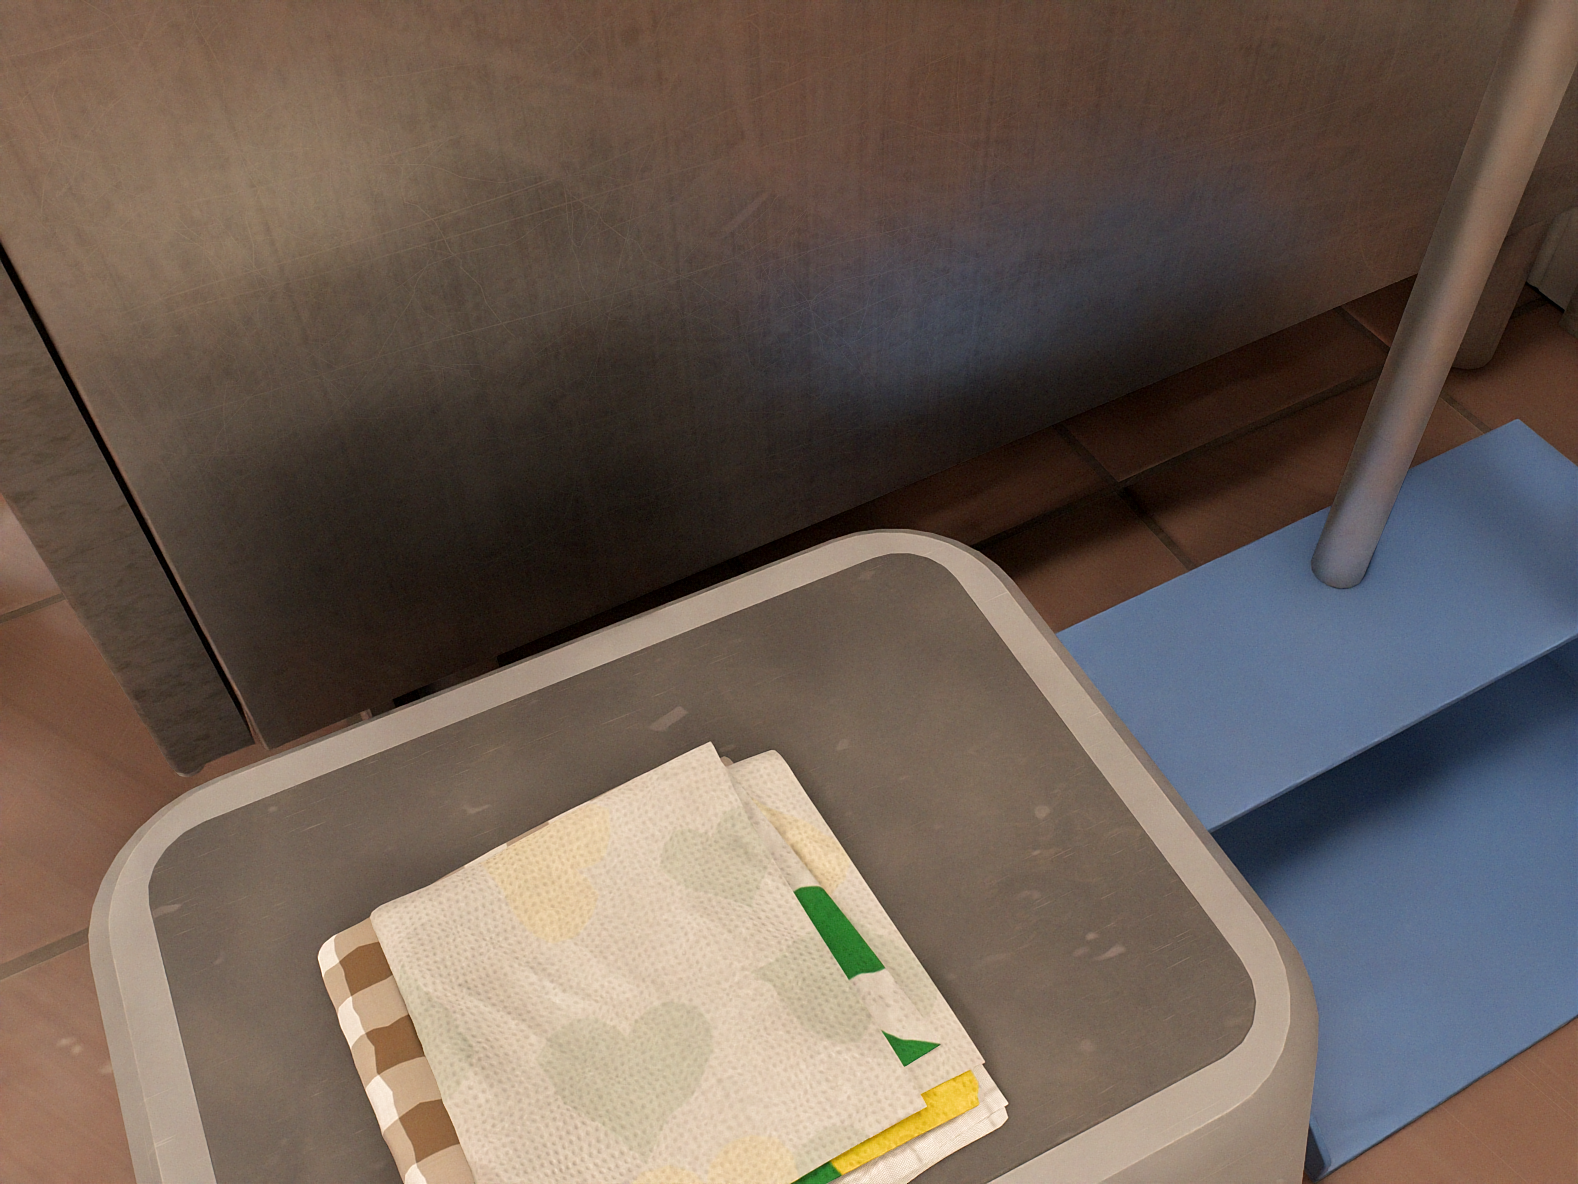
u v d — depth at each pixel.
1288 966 0.400
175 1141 0.375
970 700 0.455
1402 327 0.534
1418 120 0.634
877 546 0.497
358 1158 0.371
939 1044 0.378
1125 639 0.615
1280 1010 0.390
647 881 0.403
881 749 0.444
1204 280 0.639
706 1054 0.372
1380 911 0.644
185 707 0.524
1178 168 0.580
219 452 0.455
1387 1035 0.608
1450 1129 0.589
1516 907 0.643
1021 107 0.518
